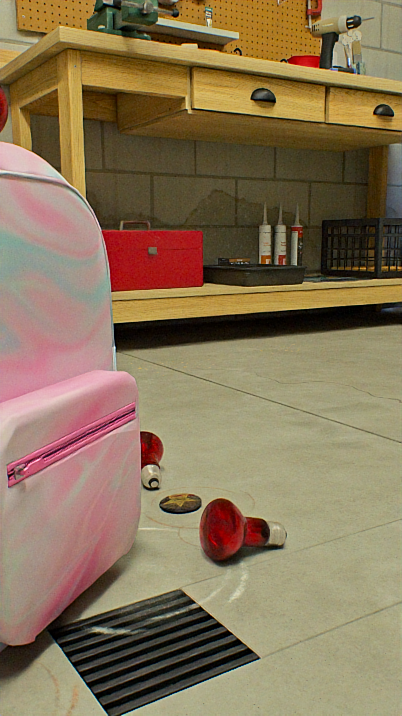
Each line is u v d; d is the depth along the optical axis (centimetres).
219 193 284.2
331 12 300.9
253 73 217.4
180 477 102.9
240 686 55.2
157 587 70.7
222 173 283.4
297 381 171.3
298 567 74.8
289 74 221.6
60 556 59.7
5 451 52.2
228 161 284.1
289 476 103.2
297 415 138.5
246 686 55.2
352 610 66.3
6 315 57.2
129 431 71.9
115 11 192.4
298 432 126.5
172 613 65.8
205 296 224.0
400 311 331.6
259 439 122.2
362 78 237.9
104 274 72.9
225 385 167.2
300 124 233.0
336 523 86.2
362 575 73.1
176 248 228.4
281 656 59.1
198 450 116.0
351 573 73.5
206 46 268.7
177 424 132.2
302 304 246.2
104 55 193.6
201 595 69.1
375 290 264.5
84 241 68.3
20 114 227.5
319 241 316.3
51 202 62.7
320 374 180.0
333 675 56.6
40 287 61.4
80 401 62.2
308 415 138.5
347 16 253.6
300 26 290.7
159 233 223.7
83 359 70.1
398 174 336.4
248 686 55.2
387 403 148.3
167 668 58.0
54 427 58.4
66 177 197.7
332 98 236.3
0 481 51.8
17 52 231.9
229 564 75.5
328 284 250.7
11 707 53.0
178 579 72.3
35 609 57.0
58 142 245.6
